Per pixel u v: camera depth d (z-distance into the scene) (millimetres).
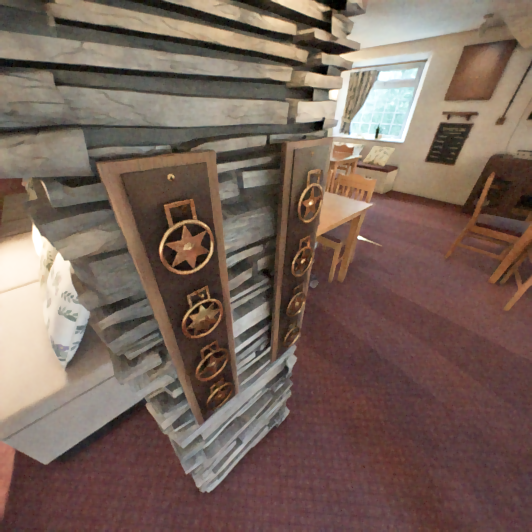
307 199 391
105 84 218
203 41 239
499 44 2862
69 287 855
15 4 159
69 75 200
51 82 173
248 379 666
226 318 405
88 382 919
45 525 871
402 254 2521
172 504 920
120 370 338
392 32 3176
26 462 1025
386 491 956
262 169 377
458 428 1147
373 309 1825
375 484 973
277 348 617
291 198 375
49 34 174
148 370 363
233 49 268
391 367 1415
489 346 1546
